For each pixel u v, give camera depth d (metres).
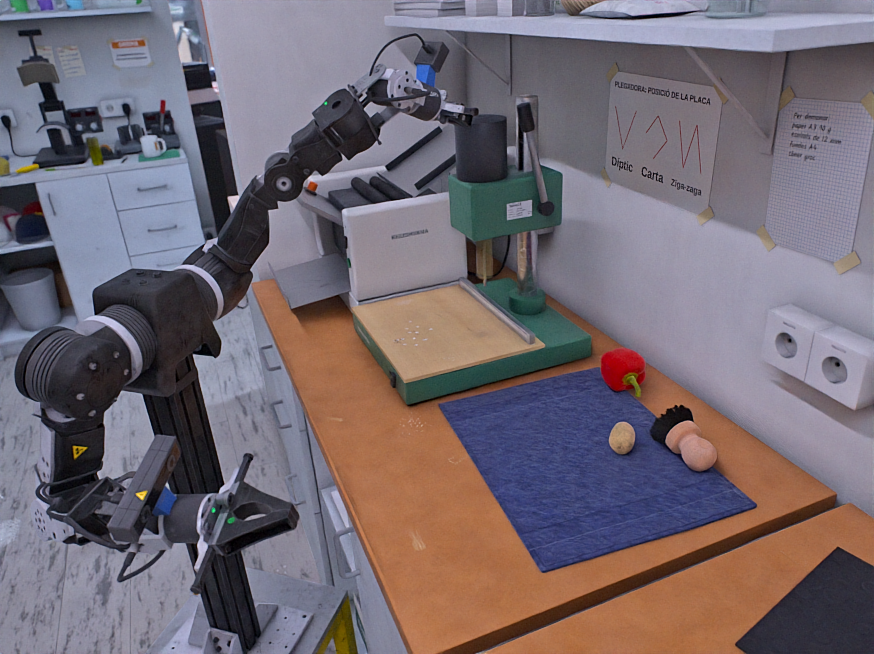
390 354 1.327
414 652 0.799
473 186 1.280
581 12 1.063
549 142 1.569
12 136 3.691
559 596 0.861
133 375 0.930
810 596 0.836
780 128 0.977
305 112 1.775
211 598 1.230
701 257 1.186
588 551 0.921
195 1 12.830
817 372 0.956
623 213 1.367
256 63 1.685
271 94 1.726
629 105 1.276
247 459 0.857
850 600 0.827
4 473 2.652
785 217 1.002
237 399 3.055
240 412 2.957
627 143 1.305
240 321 3.798
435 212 1.551
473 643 0.814
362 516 1.012
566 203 1.558
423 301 1.545
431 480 1.078
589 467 1.080
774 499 0.999
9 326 3.660
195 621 1.279
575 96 1.434
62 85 3.689
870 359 0.882
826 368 0.951
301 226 1.889
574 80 1.424
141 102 3.866
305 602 1.411
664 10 0.965
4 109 3.631
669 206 1.235
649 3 0.966
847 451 0.991
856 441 0.973
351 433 1.205
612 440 1.089
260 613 1.326
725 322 1.166
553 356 1.353
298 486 2.010
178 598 2.048
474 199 1.286
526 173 1.343
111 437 2.836
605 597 0.881
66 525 0.878
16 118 3.667
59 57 3.634
